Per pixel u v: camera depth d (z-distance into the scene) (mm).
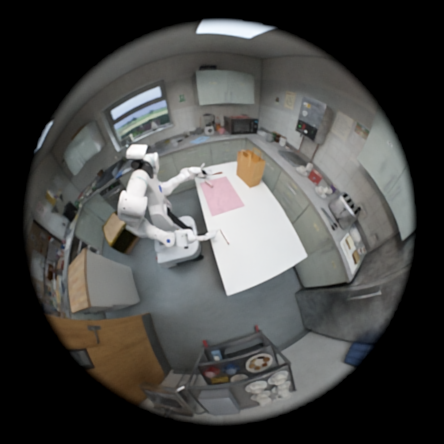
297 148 1188
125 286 1052
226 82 790
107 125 796
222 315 1113
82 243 1042
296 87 519
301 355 408
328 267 682
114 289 822
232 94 960
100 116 541
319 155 886
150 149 1524
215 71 606
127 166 1459
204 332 994
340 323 306
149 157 557
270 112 1262
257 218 948
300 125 786
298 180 915
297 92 574
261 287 1258
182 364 681
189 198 2039
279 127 1295
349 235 548
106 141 982
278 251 794
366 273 274
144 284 1302
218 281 1338
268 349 519
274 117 1258
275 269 730
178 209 1929
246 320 1057
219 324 1051
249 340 803
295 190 979
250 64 569
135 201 407
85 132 450
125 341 424
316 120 554
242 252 814
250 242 848
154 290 1268
